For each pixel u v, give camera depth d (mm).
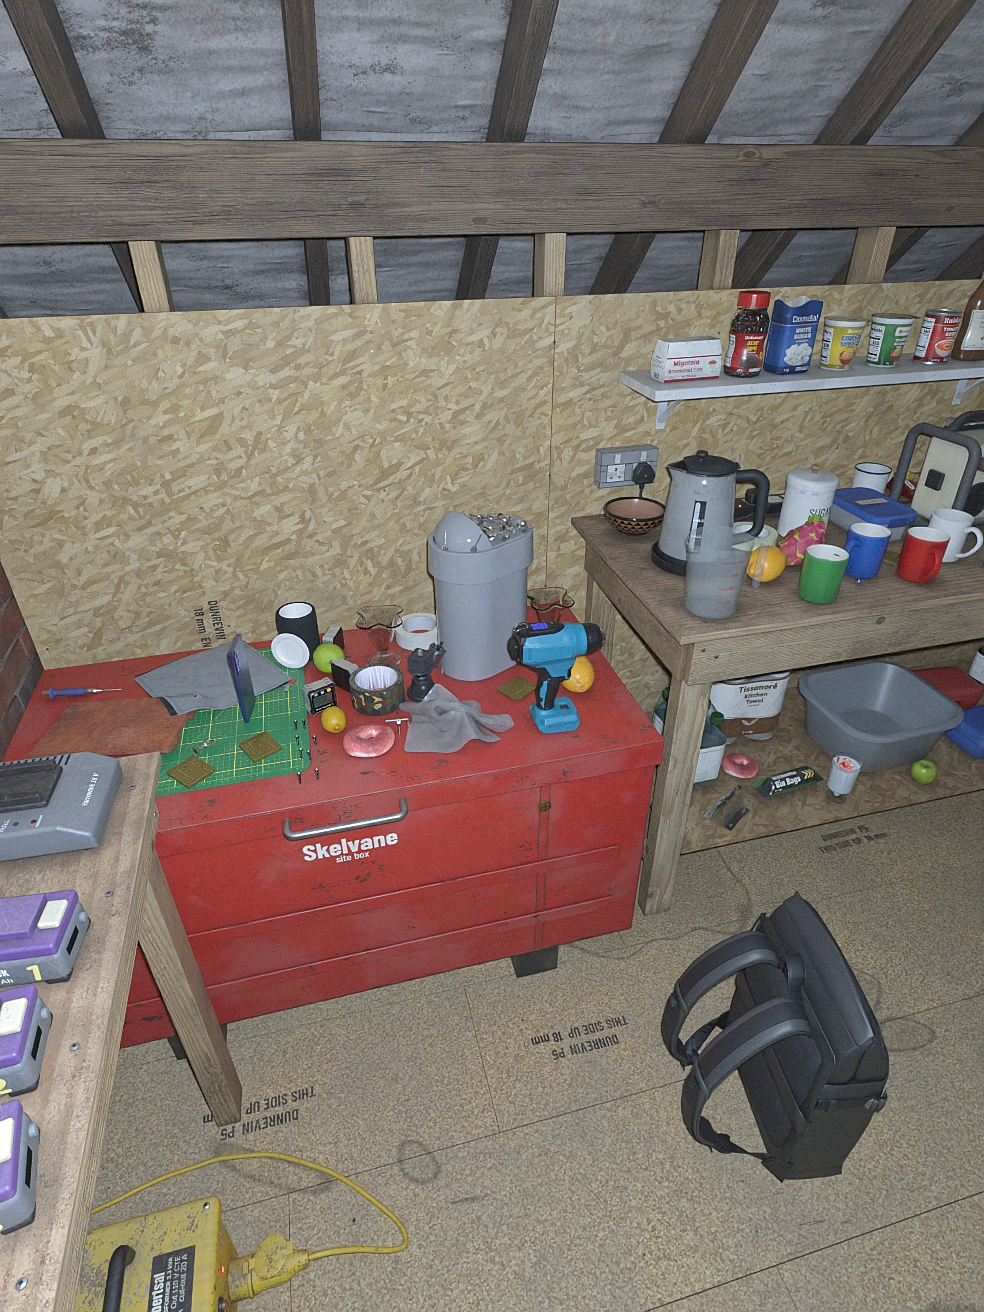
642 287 2153
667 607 1437
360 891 1413
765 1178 1353
